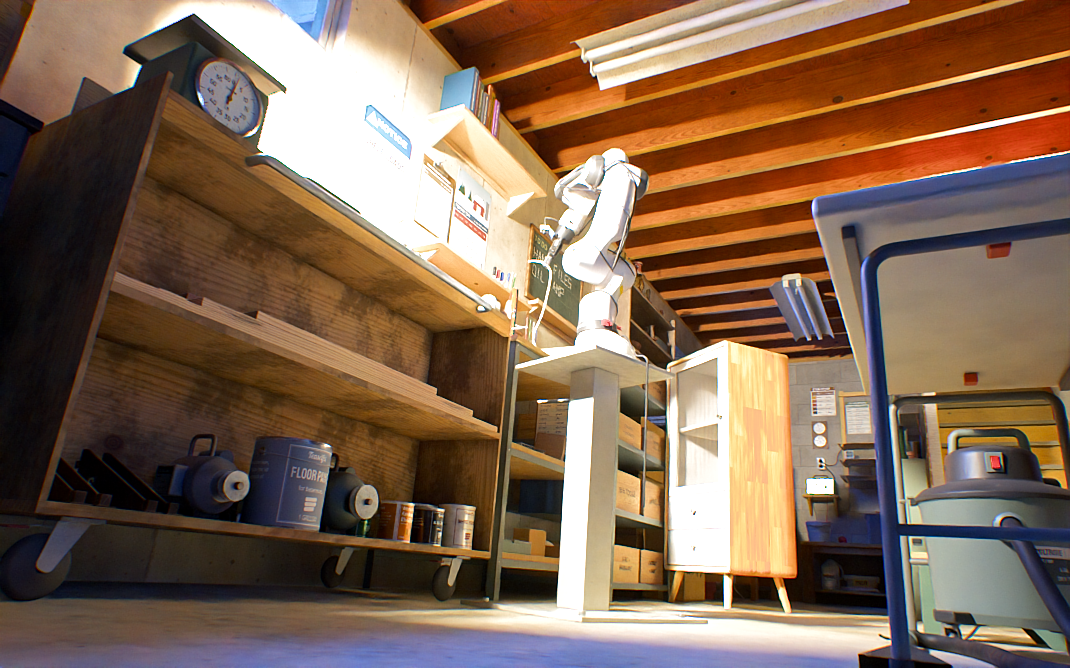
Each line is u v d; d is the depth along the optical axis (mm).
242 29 2070
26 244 1275
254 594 1548
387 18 2705
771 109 3379
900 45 3150
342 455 1939
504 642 991
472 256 3105
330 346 1527
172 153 1396
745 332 6459
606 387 1986
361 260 1836
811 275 5089
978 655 1288
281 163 1366
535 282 3616
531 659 828
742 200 4200
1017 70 3245
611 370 1994
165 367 1491
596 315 2037
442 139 2963
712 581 4351
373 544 1580
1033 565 1252
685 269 5147
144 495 1225
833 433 6441
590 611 1749
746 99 3465
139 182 1156
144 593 1323
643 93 3274
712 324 6208
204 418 1565
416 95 2833
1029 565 1257
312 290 1894
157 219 1505
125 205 1137
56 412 1032
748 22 2680
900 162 3810
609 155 2274
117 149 1218
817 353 6800
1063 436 1794
